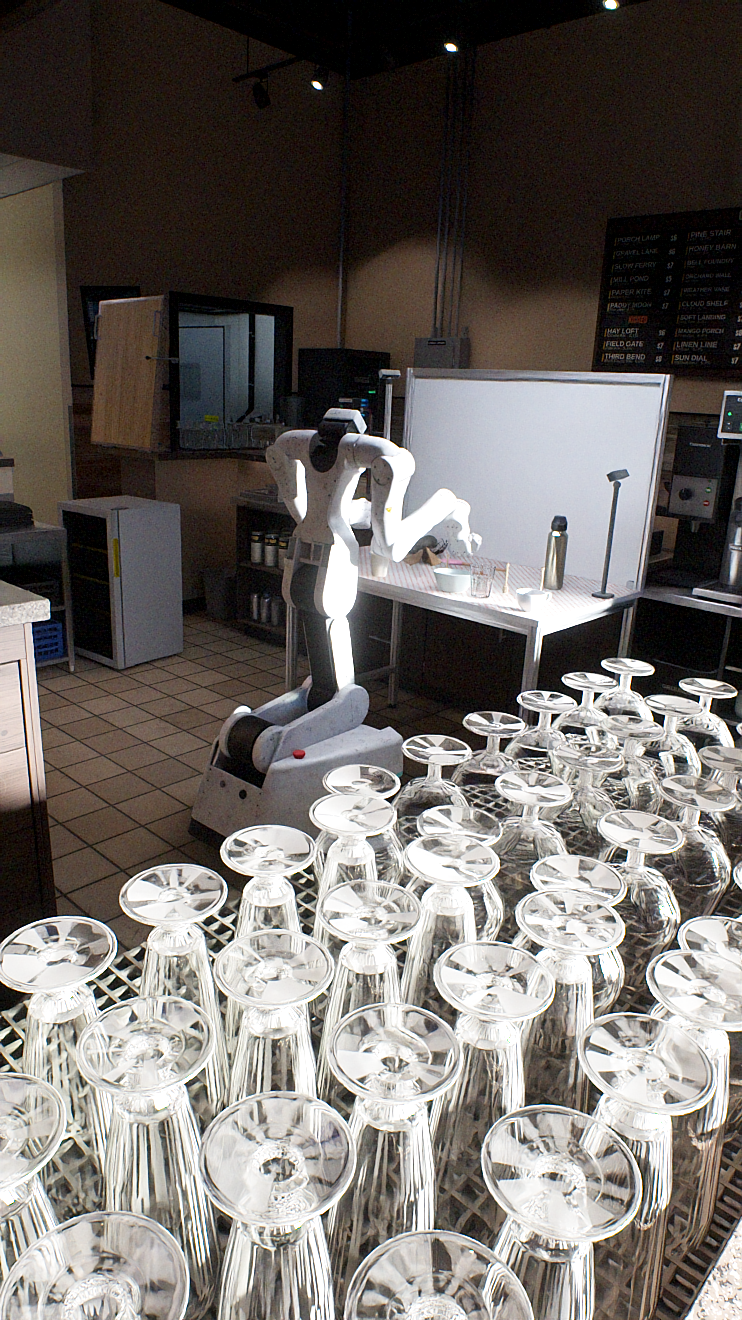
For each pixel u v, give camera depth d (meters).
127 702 4.012
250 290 7.324
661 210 5.960
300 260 7.643
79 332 6.282
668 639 3.589
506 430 3.382
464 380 3.475
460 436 3.545
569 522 3.266
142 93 6.156
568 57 6.178
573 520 3.253
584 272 6.460
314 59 7.195
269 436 4.682
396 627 3.959
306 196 7.510
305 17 7.017
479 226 7.005
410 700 4.210
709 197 5.717
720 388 5.942
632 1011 0.743
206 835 2.689
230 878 2.612
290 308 7.682
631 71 5.887
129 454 5.322
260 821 2.543
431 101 7.066
